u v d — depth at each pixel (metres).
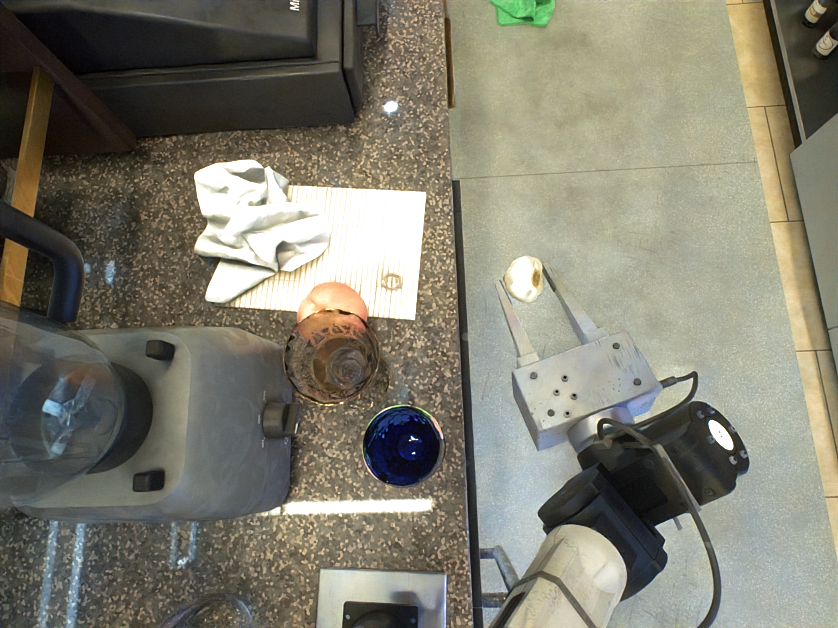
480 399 1.523
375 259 0.657
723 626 1.352
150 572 0.591
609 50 1.766
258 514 0.598
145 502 0.413
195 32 0.569
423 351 0.631
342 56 0.646
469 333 1.570
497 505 1.453
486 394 1.525
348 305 0.576
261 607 0.576
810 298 1.533
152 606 0.583
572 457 1.471
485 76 1.772
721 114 1.686
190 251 0.680
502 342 1.558
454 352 0.628
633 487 0.393
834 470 1.422
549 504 0.388
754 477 1.430
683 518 1.417
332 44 0.615
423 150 0.693
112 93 0.630
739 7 1.774
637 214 1.625
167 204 0.698
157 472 0.410
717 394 1.486
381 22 0.744
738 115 1.682
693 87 1.715
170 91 0.630
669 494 0.370
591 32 1.786
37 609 0.589
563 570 0.304
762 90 1.697
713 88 1.710
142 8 0.549
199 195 0.639
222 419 0.460
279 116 0.682
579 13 1.807
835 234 1.364
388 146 0.698
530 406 0.452
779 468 1.431
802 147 1.474
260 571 0.584
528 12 1.791
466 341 0.680
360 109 0.713
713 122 1.682
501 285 0.545
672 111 1.699
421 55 0.727
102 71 0.626
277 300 0.653
